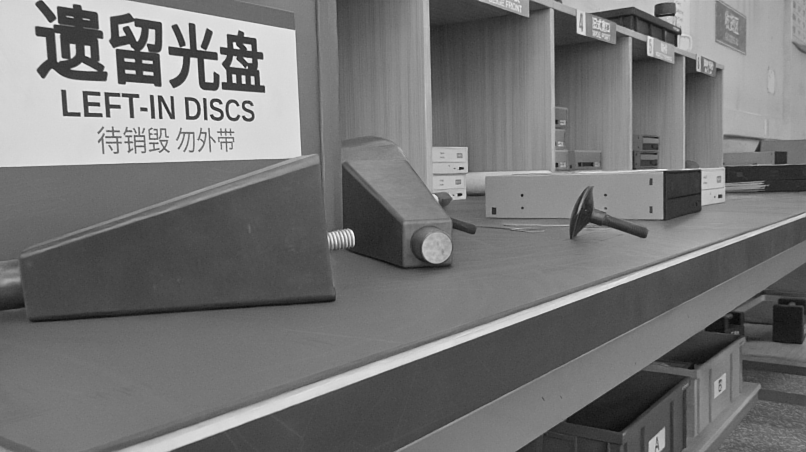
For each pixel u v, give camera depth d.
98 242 0.251
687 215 0.695
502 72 1.402
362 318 0.242
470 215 0.780
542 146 1.364
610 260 0.376
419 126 1.043
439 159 1.157
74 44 0.345
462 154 1.208
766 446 2.254
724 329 2.596
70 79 0.344
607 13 1.730
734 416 2.024
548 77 1.347
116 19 0.363
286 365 0.185
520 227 0.603
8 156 0.321
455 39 1.457
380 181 0.415
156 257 0.256
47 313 0.249
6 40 0.319
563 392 0.338
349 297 0.284
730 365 2.081
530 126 1.376
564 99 1.752
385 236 0.382
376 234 0.396
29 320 0.249
